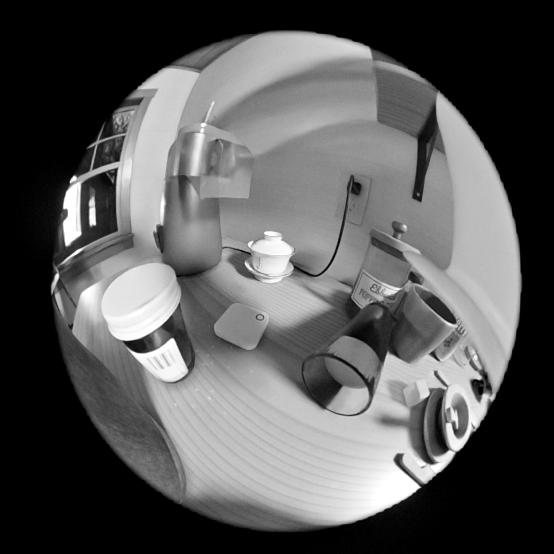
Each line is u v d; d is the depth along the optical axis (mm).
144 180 550
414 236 222
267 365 142
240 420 85
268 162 337
